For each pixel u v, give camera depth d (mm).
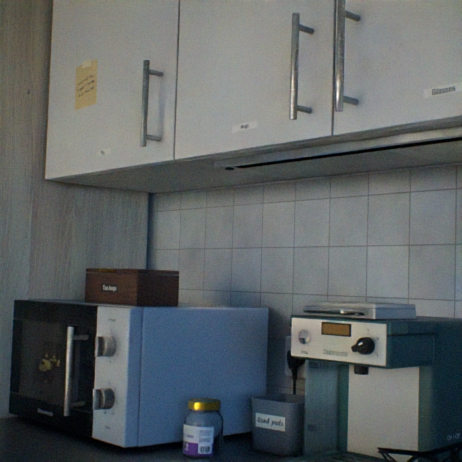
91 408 1568
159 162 1593
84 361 1598
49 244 1951
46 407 1696
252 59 1401
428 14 1133
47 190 1951
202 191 1994
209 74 1487
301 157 1376
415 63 1144
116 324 1523
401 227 1541
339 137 1268
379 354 1136
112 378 1521
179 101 1549
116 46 1728
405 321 1154
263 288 1811
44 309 1729
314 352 1221
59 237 1969
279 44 1354
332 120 1257
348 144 1292
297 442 1517
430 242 1490
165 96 1584
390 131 1201
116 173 1769
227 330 1650
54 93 1916
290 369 1714
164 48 1597
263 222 1825
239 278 1872
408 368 1236
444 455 1212
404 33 1162
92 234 2031
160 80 1600
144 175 1788
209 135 1475
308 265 1713
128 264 2100
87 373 1587
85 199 2020
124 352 1497
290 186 1769
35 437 1625
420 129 1179
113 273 1659
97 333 1569
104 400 1497
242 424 1670
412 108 1143
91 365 1578
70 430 1619
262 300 1810
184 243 2033
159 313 1538
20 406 1780
